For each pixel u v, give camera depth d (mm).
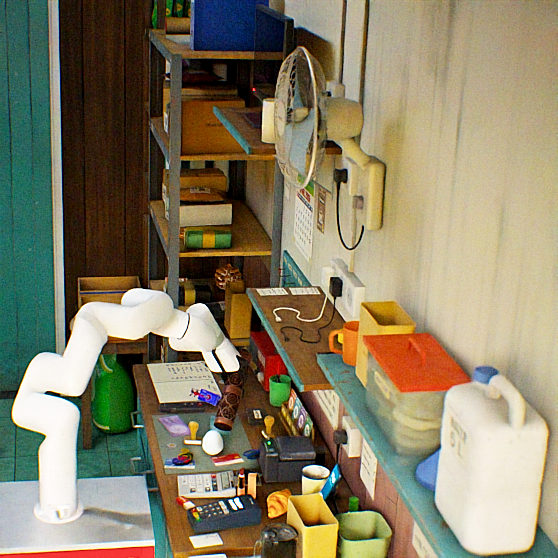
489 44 2091
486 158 2121
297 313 3173
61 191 5082
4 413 5207
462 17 2219
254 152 3066
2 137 5026
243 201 4576
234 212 4407
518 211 1985
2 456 4809
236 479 3142
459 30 2236
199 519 2867
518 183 1982
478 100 2151
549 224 1866
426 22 2423
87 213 5142
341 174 2954
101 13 4863
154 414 3522
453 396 1876
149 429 3420
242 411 3570
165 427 3434
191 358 4354
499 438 1754
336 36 3148
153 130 4284
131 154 5093
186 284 4391
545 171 1875
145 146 5054
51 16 4869
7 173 5083
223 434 3404
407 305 2603
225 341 3314
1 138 5026
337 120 2656
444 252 2355
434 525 1913
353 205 2786
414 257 2545
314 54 3402
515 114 1986
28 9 4870
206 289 4361
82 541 2747
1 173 5078
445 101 2325
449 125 2306
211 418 3502
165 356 4605
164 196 4429
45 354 2838
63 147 5021
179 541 2828
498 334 2088
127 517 2863
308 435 3313
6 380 5408
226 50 3761
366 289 2928
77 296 5263
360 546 2651
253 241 4040
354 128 2680
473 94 2175
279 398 3602
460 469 1840
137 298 2964
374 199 2738
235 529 2894
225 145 3824
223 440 3368
